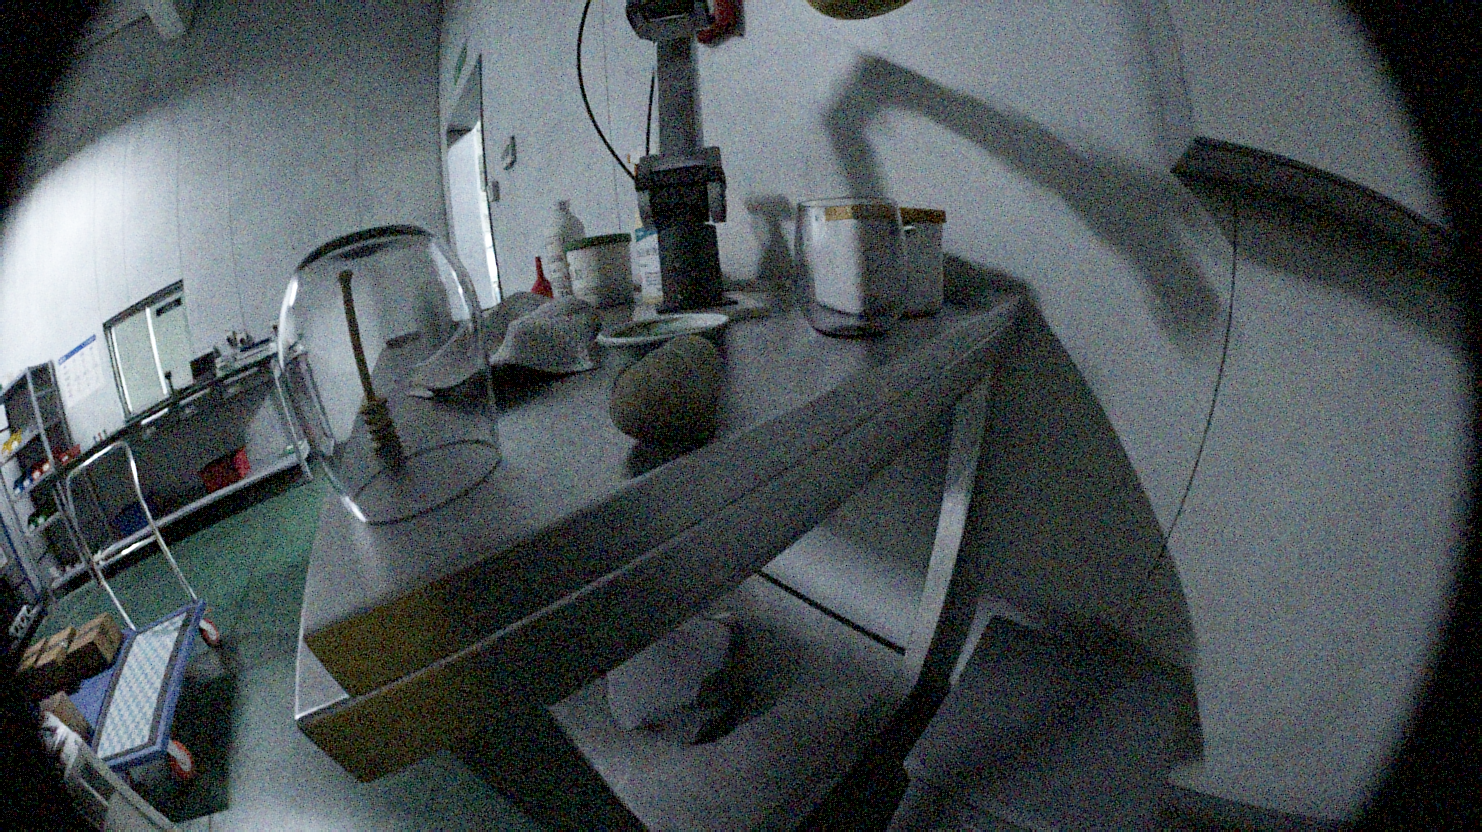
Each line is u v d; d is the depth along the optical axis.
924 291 0.376
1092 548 0.419
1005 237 0.406
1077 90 0.266
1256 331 0.202
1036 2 0.239
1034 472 0.466
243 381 1.545
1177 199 0.234
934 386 0.224
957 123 0.389
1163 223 0.258
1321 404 0.140
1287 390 0.179
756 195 0.655
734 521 0.128
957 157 0.409
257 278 1.786
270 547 1.310
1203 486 0.286
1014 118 0.337
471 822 0.507
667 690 0.579
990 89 0.339
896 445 0.201
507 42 1.178
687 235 0.425
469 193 2.543
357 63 1.745
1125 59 0.204
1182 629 0.313
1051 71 0.276
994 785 0.255
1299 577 0.164
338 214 2.143
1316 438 0.149
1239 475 0.245
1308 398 0.155
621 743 0.568
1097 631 0.423
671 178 0.405
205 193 1.212
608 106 0.856
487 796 0.573
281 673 0.709
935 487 0.591
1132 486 0.363
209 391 1.341
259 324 1.885
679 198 0.414
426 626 0.069
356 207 2.231
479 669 0.078
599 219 1.037
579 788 0.133
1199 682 0.281
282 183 1.711
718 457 0.117
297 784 0.419
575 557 0.092
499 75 1.309
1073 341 0.385
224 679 0.579
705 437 0.161
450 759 0.637
